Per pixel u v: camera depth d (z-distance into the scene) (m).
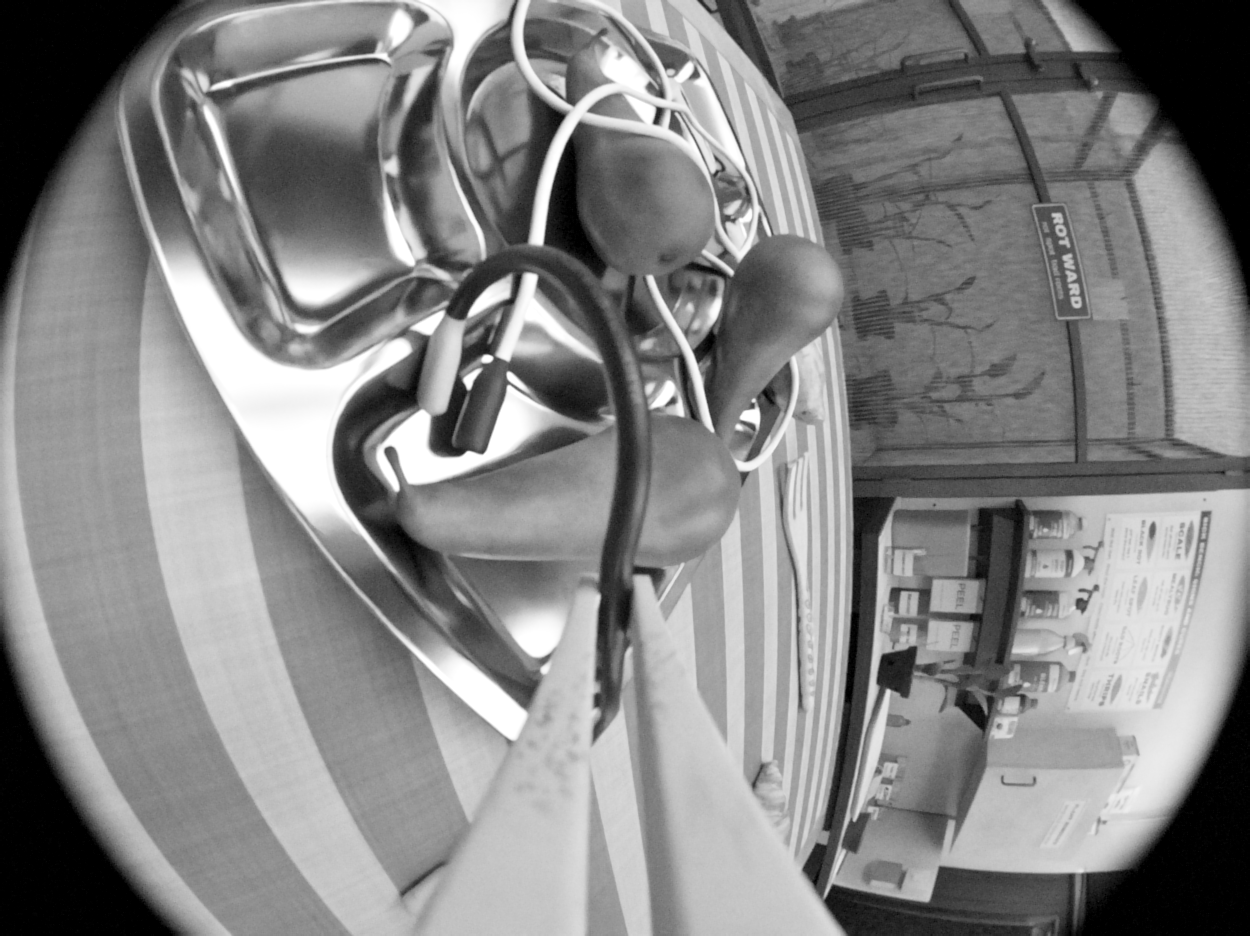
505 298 0.140
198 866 0.057
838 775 0.890
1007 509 0.939
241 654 0.088
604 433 0.168
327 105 0.098
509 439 0.164
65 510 0.051
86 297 0.052
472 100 0.143
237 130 0.077
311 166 0.099
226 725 0.080
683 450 0.158
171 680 0.070
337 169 0.106
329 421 0.097
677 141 0.167
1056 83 0.335
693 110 0.290
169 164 0.053
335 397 0.098
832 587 0.540
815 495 0.469
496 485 0.134
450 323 0.110
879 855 1.028
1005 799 0.798
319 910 0.082
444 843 0.128
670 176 0.154
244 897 0.064
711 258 0.258
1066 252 0.438
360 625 0.119
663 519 0.152
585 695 0.056
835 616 0.562
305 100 0.091
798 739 0.463
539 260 0.083
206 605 0.082
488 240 0.133
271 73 0.078
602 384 0.185
